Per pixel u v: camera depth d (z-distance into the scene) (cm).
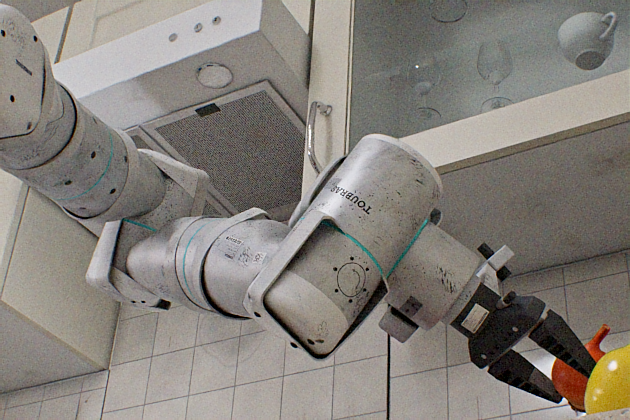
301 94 168.6
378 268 96.6
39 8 260.8
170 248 114.4
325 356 97.8
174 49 165.5
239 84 167.3
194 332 194.1
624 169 141.5
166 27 170.1
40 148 101.0
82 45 208.2
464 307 107.7
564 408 148.7
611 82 135.8
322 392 171.9
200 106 171.4
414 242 106.2
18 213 189.8
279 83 166.7
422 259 105.9
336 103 160.7
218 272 105.0
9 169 103.6
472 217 152.7
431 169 99.5
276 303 92.8
